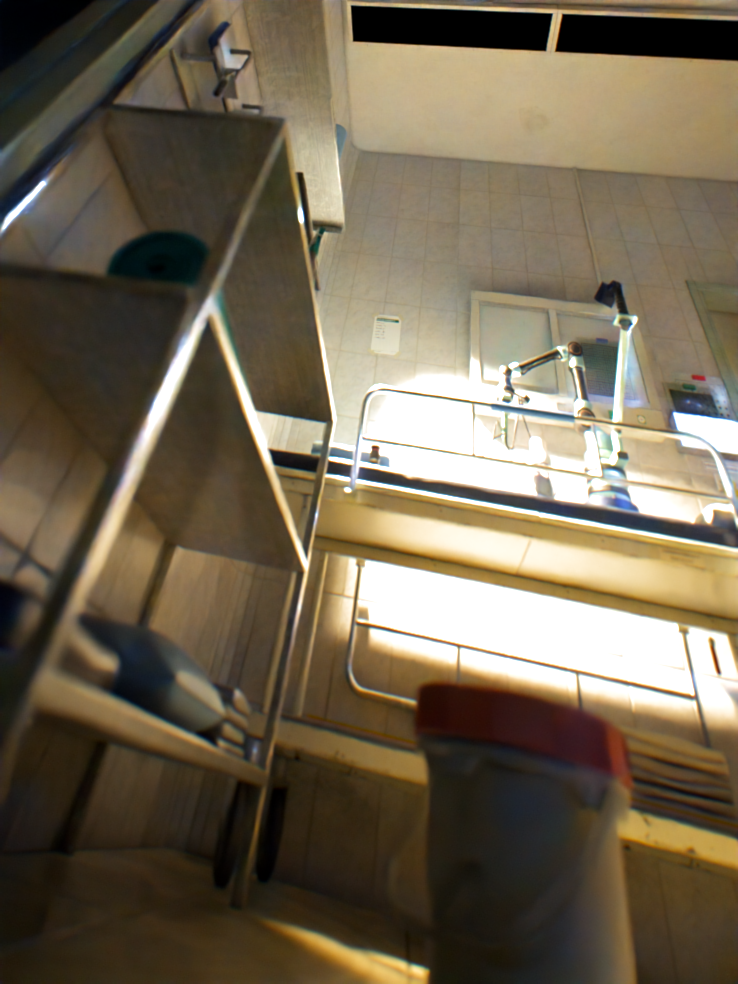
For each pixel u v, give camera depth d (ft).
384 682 5.819
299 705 5.440
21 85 3.030
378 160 12.571
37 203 2.945
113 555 3.873
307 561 4.552
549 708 2.386
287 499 5.969
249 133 3.259
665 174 11.773
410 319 9.263
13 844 3.049
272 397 5.351
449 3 10.098
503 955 1.904
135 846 4.451
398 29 10.521
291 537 3.975
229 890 3.742
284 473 5.512
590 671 5.722
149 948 2.110
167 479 3.664
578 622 6.136
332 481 5.427
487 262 10.147
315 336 4.525
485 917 2.054
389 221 11.054
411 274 9.999
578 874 2.108
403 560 6.330
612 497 5.467
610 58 10.361
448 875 2.197
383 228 10.911
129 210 3.821
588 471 5.829
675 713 5.560
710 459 7.391
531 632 6.086
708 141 11.091
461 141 12.190
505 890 2.079
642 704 5.618
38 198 2.823
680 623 5.811
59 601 1.476
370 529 6.097
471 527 5.156
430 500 5.278
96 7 3.915
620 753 2.431
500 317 8.970
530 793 2.242
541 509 5.220
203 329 2.358
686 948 4.514
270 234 3.809
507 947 1.904
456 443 7.677
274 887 4.416
